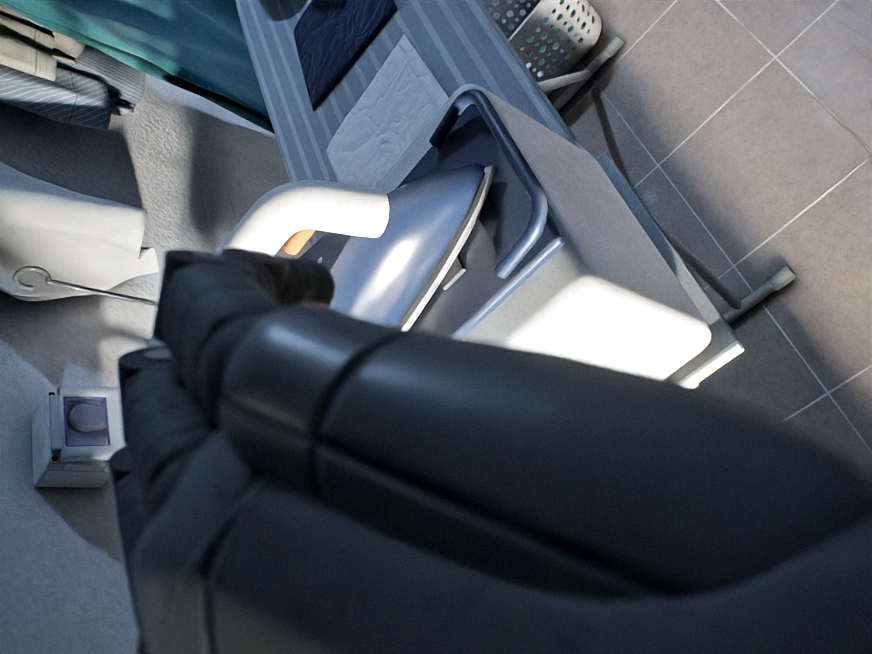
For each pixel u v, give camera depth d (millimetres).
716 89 1549
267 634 66
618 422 57
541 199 421
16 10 1005
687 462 54
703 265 1379
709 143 1540
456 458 60
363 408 64
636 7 1744
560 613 55
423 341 69
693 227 1534
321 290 141
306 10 1077
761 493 52
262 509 70
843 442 1251
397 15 908
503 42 760
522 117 555
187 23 1301
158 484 84
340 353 69
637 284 475
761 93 1473
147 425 98
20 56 1027
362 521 66
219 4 1459
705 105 1562
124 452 135
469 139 501
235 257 120
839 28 1378
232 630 68
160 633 78
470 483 59
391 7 912
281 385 69
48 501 805
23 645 698
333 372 67
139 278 1116
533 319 443
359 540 65
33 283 927
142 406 104
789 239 1381
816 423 1289
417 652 58
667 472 54
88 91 1155
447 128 506
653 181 1625
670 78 1639
